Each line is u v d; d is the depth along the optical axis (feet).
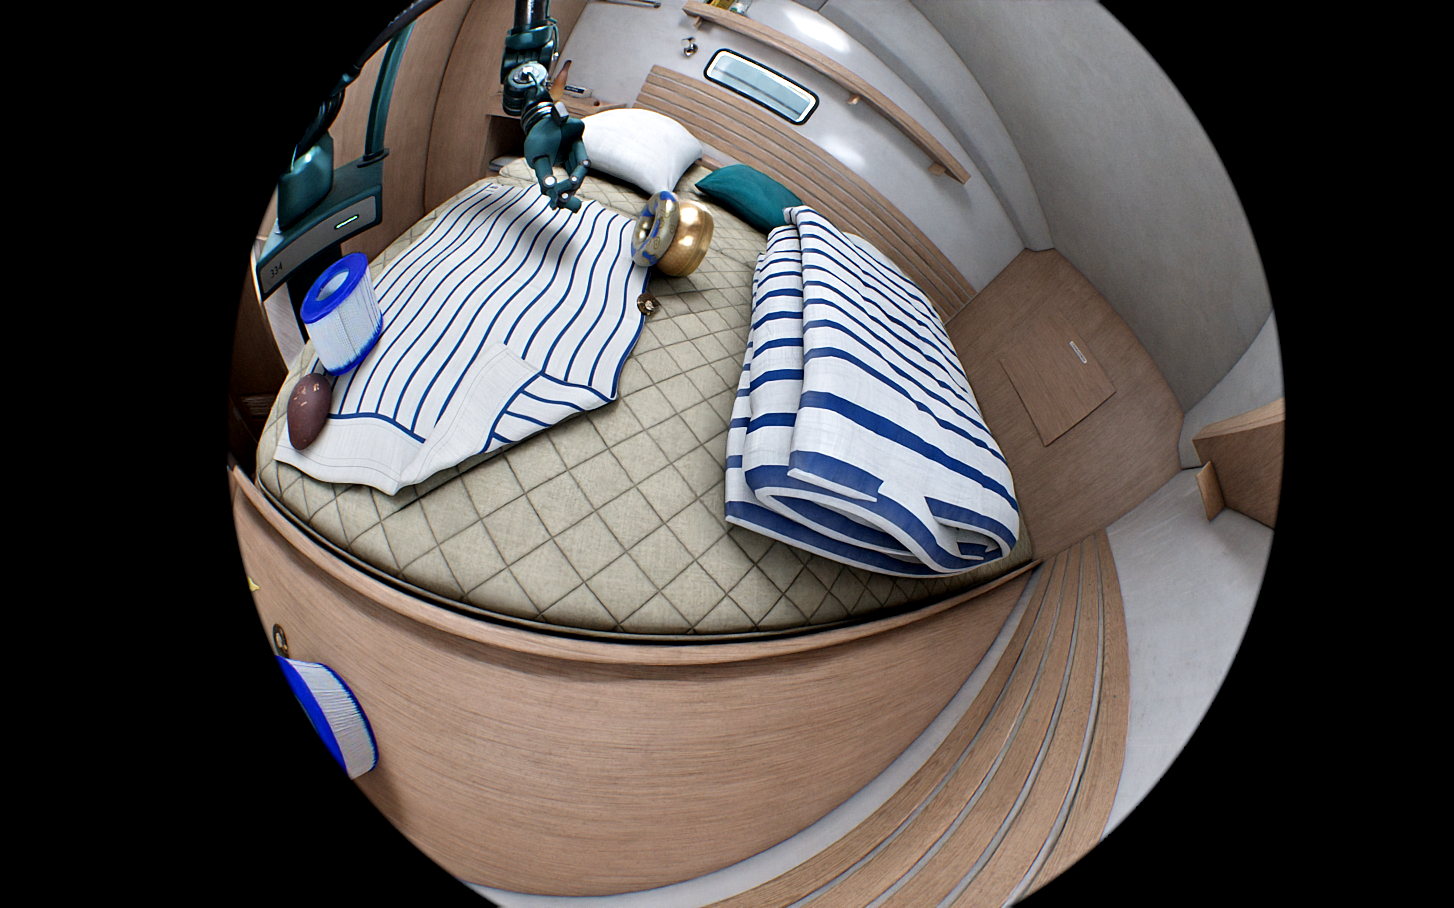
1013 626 1.733
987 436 1.388
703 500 1.163
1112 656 0.553
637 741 0.616
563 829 0.301
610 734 0.593
